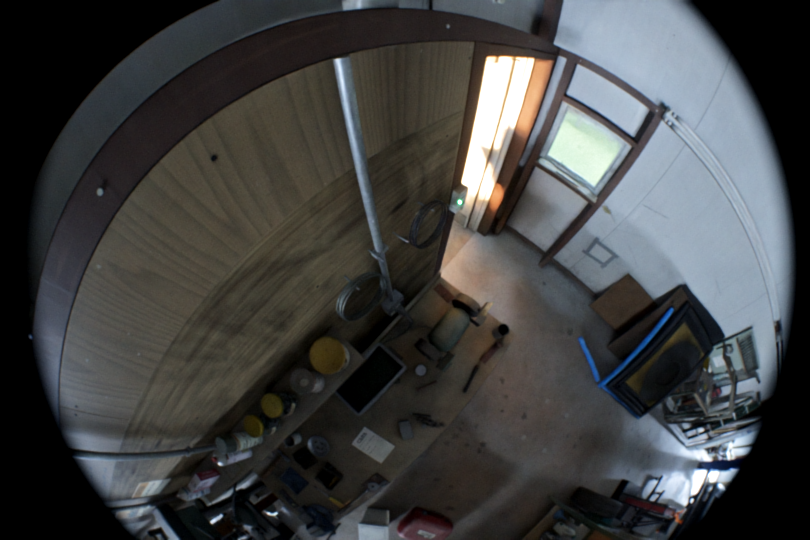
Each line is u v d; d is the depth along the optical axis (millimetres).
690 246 831
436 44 288
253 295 361
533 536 766
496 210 2186
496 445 1544
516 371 1887
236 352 389
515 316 2156
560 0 425
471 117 582
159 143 101
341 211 438
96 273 69
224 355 357
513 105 1213
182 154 135
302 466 822
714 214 491
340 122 293
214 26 105
